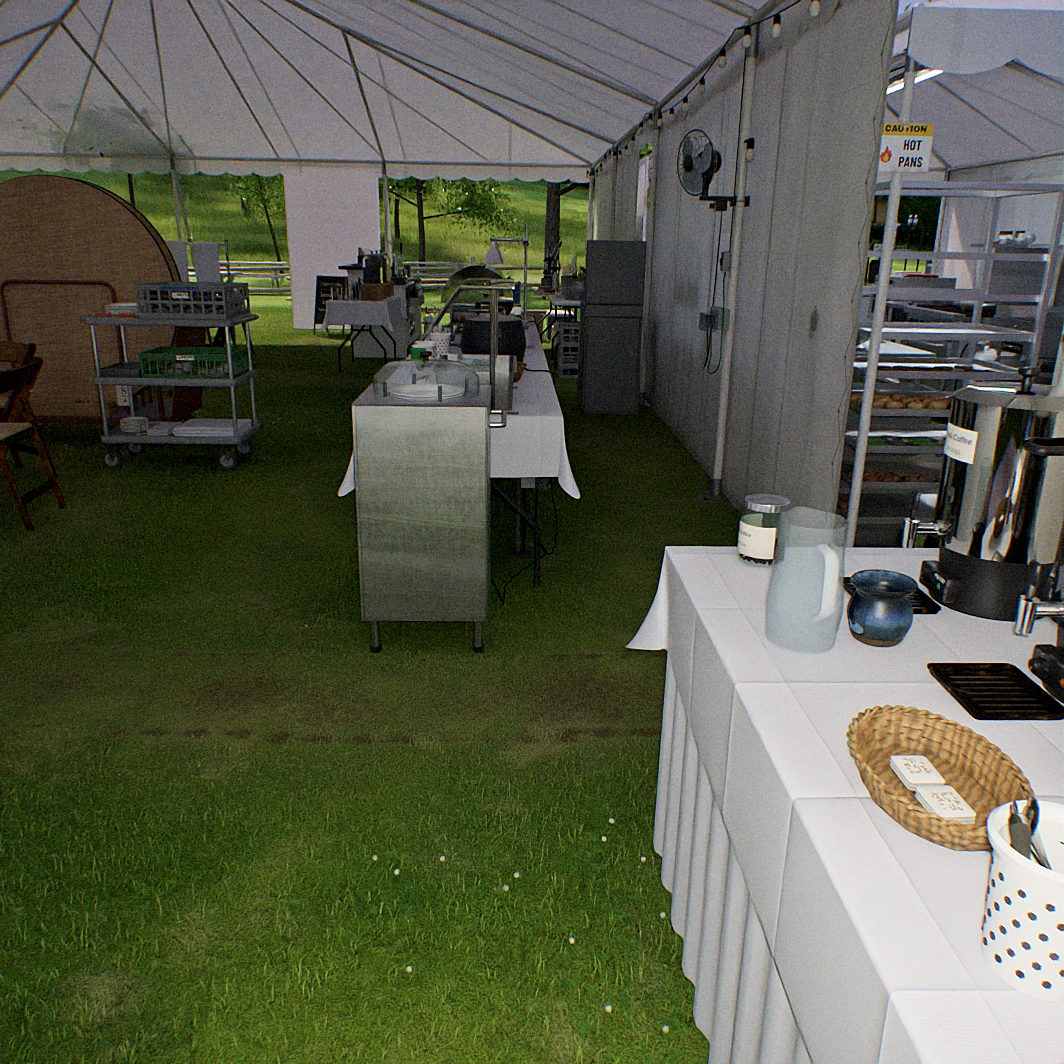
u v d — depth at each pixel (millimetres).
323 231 13298
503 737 2612
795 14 3871
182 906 1932
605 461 5919
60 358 5992
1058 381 1895
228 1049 1595
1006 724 1233
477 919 1911
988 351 6799
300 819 2228
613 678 2977
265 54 10295
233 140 12416
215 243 8790
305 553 4098
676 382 6586
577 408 7778
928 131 3107
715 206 4625
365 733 2619
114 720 2664
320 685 2893
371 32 9291
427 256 32138
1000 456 1496
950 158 8537
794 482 3863
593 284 7205
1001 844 772
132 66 10552
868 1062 834
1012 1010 769
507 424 3338
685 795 1770
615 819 2227
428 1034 1632
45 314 5904
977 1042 738
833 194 3416
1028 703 1270
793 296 3899
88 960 1784
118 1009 1673
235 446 5463
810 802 1052
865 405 3408
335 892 1982
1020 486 1493
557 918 1918
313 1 8865
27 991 1682
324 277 13050
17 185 5662
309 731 2625
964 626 1550
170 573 3826
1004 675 1351
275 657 3081
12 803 2269
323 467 5631
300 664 3034
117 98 11283
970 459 1535
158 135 12301
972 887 917
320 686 2888
